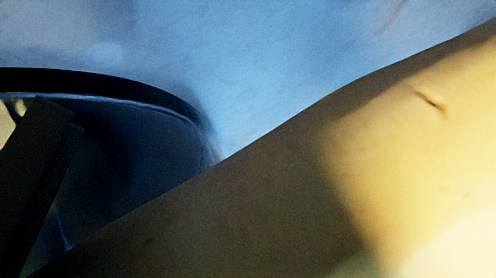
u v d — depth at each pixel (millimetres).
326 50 219
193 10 174
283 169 82
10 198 65
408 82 86
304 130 86
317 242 77
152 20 172
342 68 234
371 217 77
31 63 169
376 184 78
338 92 92
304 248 76
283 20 194
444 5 221
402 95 84
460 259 79
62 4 154
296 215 78
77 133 81
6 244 60
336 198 78
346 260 76
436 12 223
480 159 79
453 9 225
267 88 227
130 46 178
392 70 90
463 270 79
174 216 83
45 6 153
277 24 194
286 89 233
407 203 77
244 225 78
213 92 216
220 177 85
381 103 84
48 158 72
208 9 176
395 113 82
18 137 72
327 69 231
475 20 239
